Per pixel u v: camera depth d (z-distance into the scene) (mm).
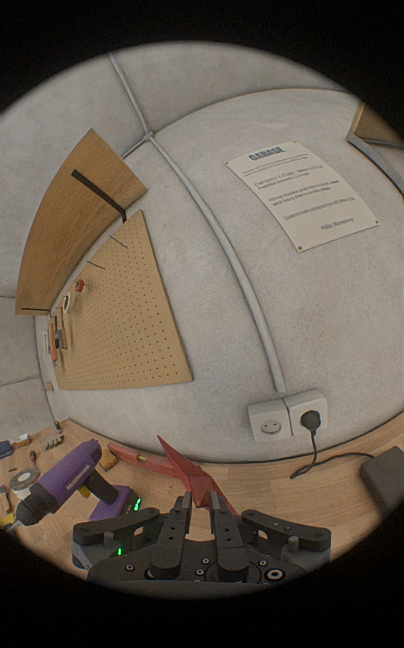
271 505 107
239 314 270
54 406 1017
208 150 289
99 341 457
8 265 711
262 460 230
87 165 214
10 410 689
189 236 319
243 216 261
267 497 127
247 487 168
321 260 196
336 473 94
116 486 174
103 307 445
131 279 382
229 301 279
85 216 382
